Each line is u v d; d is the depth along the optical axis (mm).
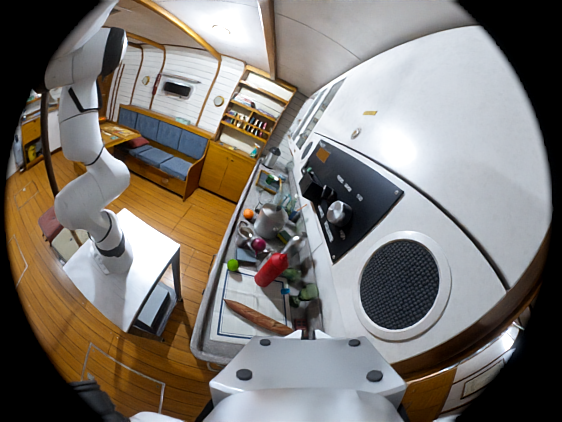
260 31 515
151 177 1711
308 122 876
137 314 292
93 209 177
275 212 850
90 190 163
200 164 1954
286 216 892
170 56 1150
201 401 406
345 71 627
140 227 510
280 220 828
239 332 422
